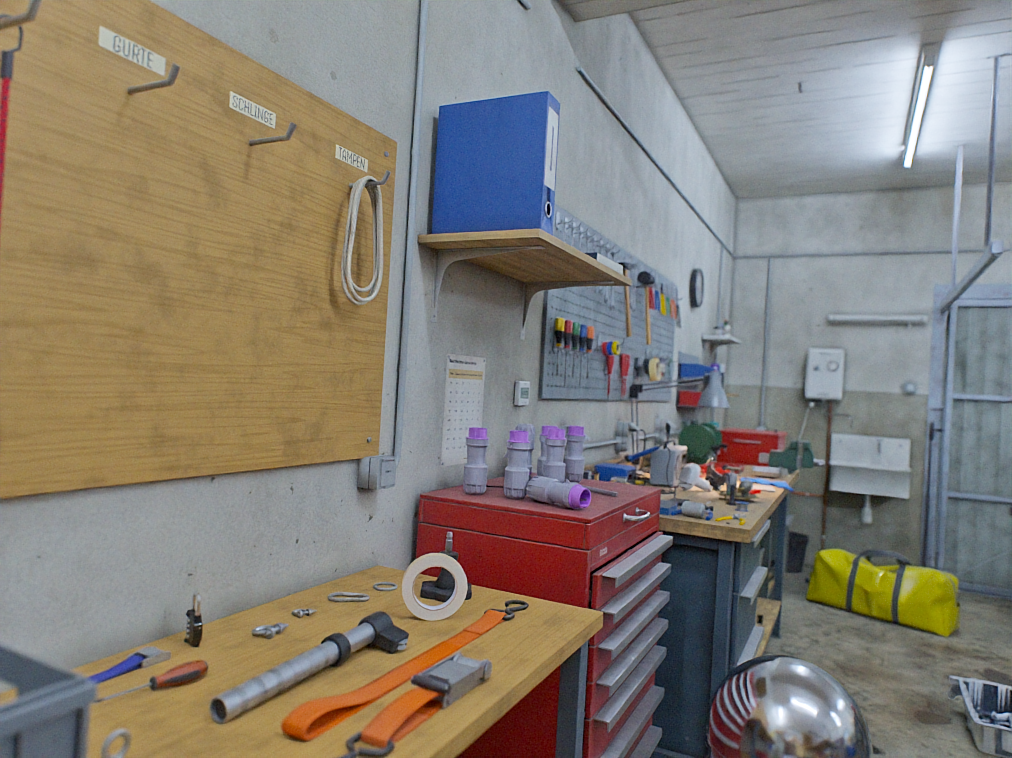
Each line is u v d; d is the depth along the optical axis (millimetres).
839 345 5340
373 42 1480
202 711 865
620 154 2993
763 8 2898
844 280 5340
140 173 1005
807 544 5192
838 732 1459
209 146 1108
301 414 1321
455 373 1848
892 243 5204
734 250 5711
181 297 1075
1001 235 4904
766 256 5582
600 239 2620
